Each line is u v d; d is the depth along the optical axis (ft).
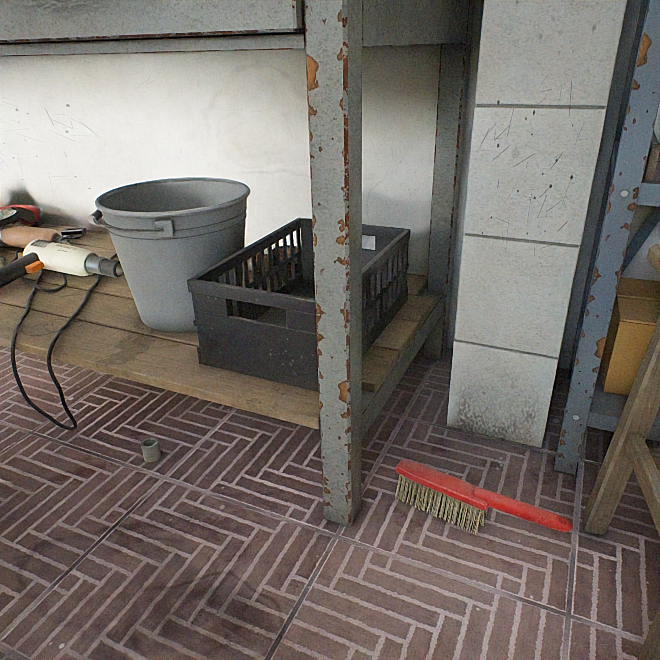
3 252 5.149
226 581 2.683
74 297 4.164
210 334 3.098
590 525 2.839
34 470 3.430
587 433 3.622
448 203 3.921
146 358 3.313
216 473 3.366
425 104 3.939
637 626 2.427
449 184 3.862
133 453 3.552
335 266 2.307
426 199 4.227
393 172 4.245
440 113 3.689
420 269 4.492
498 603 2.543
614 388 3.193
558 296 3.041
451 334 4.624
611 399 3.162
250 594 2.616
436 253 4.116
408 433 3.667
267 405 2.848
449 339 4.651
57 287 4.349
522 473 3.302
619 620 2.455
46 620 2.521
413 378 4.267
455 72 3.546
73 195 5.766
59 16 2.293
